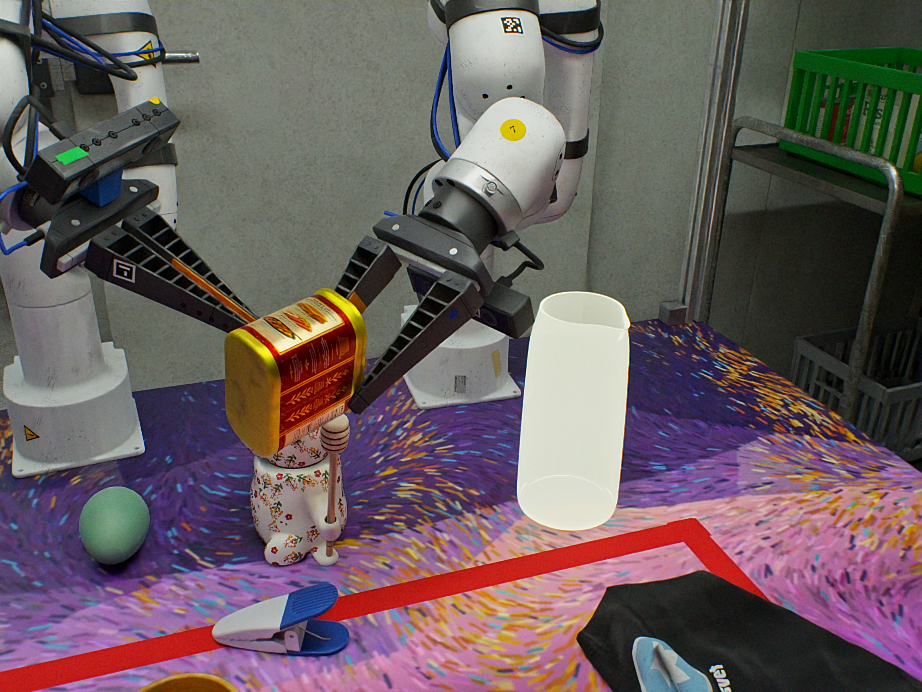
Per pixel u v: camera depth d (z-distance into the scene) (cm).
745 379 113.3
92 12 82.7
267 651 69.7
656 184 206.7
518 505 88.1
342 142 166.6
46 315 87.3
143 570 78.4
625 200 205.4
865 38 211.6
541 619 73.8
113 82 86.4
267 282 172.6
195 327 171.0
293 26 154.9
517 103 71.7
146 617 73.2
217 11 149.4
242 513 86.1
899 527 85.9
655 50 192.2
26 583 76.6
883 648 71.5
